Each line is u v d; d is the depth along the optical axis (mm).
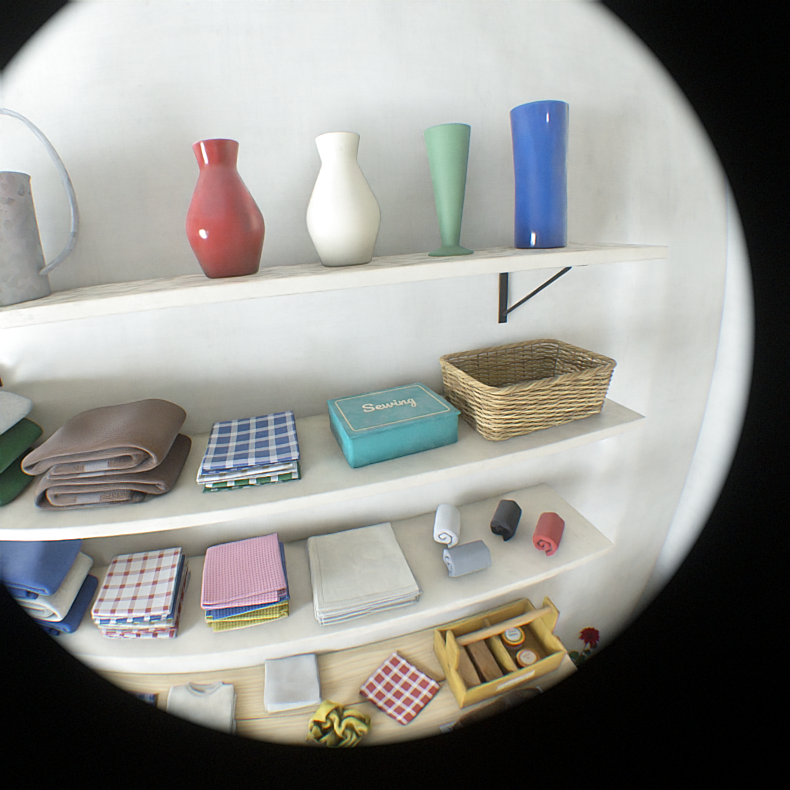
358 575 697
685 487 1107
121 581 646
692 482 1077
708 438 1021
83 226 611
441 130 533
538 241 597
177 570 676
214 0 563
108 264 634
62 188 590
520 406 591
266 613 623
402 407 641
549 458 926
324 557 749
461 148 540
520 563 705
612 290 844
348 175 515
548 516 756
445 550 711
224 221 481
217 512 505
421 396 677
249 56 597
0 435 538
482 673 801
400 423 588
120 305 420
